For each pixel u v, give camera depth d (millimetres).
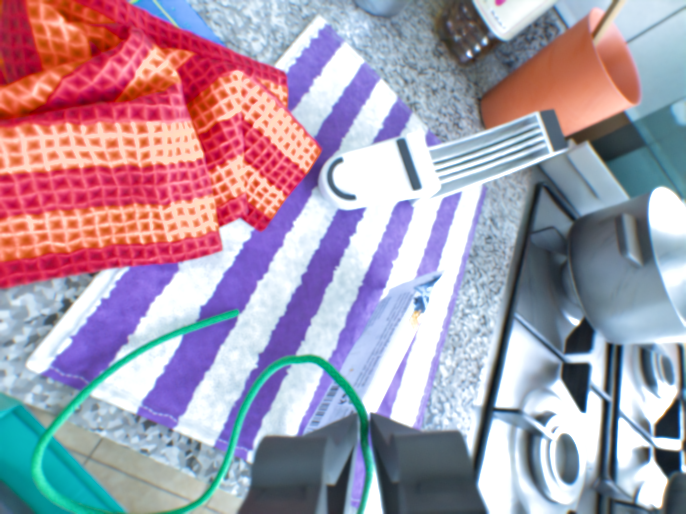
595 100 392
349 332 297
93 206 214
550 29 489
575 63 385
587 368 469
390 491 140
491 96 469
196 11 290
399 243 349
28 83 184
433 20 471
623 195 564
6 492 616
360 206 301
